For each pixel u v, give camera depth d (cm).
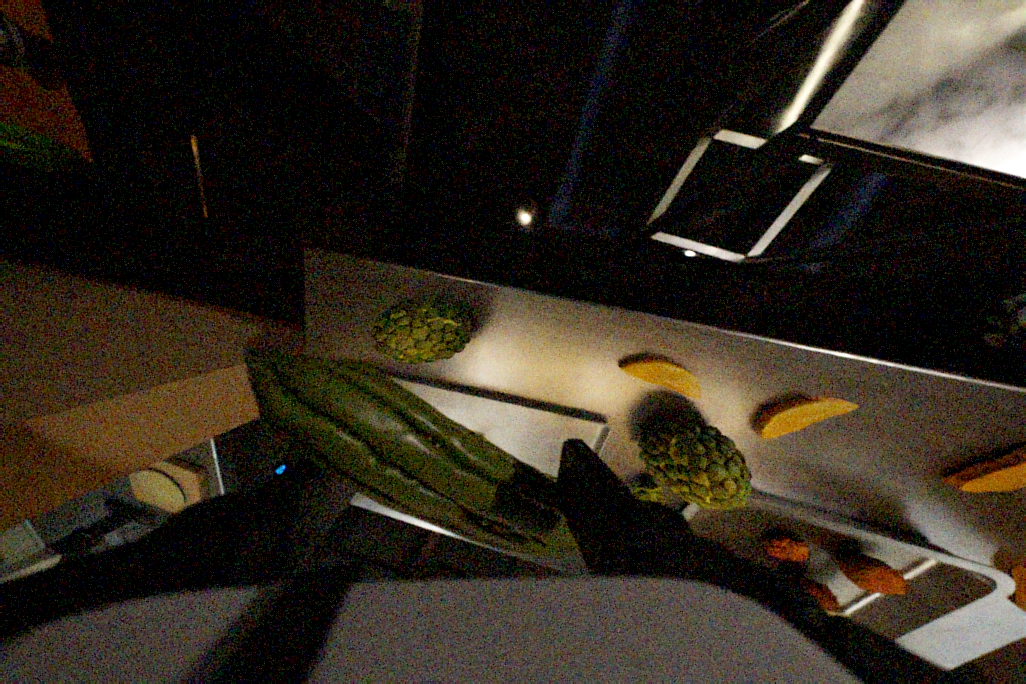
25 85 41.5
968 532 30.0
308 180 74.5
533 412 35.0
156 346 32.5
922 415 26.8
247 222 64.7
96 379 24.9
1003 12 23.5
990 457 27.0
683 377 28.5
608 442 34.9
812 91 87.1
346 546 129.0
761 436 29.4
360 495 48.8
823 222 97.9
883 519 31.4
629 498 6.8
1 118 44.4
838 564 34.4
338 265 33.4
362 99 100.7
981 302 85.5
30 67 38.3
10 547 81.7
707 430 26.8
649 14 88.1
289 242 75.6
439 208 121.9
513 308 31.1
